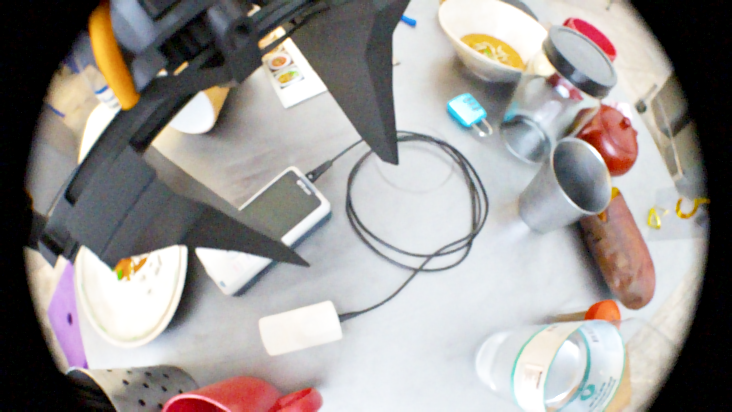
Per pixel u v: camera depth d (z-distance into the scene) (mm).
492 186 299
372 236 281
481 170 305
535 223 270
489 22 341
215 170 307
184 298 264
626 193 299
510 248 279
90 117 349
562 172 264
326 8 91
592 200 231
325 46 109
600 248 249
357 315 239
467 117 310
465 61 321
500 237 283
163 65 50
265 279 272
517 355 165
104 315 238
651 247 275
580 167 242
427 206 293
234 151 313
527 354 154
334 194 297
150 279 261
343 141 315
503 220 288
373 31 87
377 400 238
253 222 115
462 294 267
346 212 291
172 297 243
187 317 258
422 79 343
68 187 60
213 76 68
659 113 810
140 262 265
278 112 328
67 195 60
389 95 116
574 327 133
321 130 319
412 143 314
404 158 308
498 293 266
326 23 97
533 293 265
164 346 247
